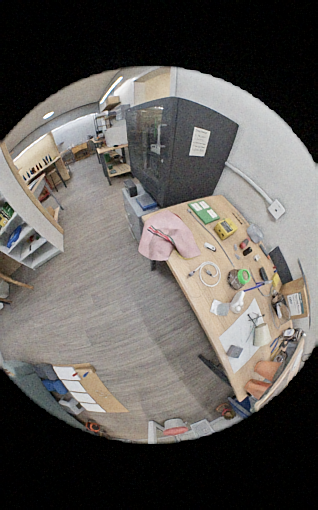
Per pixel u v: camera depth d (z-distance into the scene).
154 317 1.007
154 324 0.977
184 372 0.727
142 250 0.487
